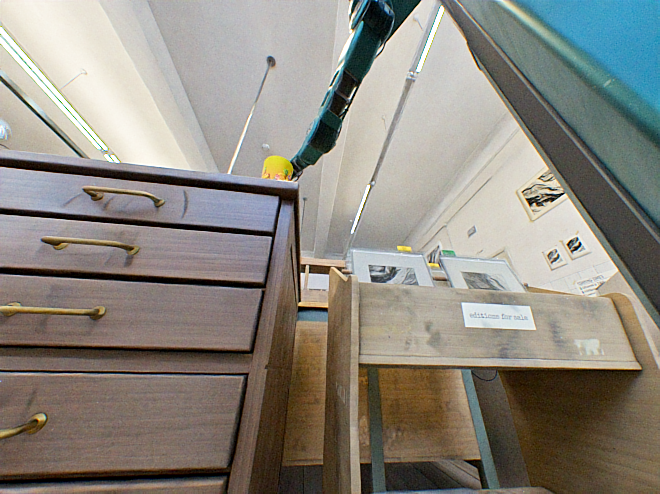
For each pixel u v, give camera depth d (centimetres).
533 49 12.4
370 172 420.7
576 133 12.8
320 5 229.7
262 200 46.9
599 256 218.5
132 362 31.5
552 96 13.4
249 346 33.0
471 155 383.4
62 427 26.0
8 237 35.9
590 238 226.8
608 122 8.9
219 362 32.9
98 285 34.2
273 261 42.2
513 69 17.9
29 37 255.4
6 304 31.3
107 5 211.3
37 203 39.5
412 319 53.7
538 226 280.4
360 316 52.3
